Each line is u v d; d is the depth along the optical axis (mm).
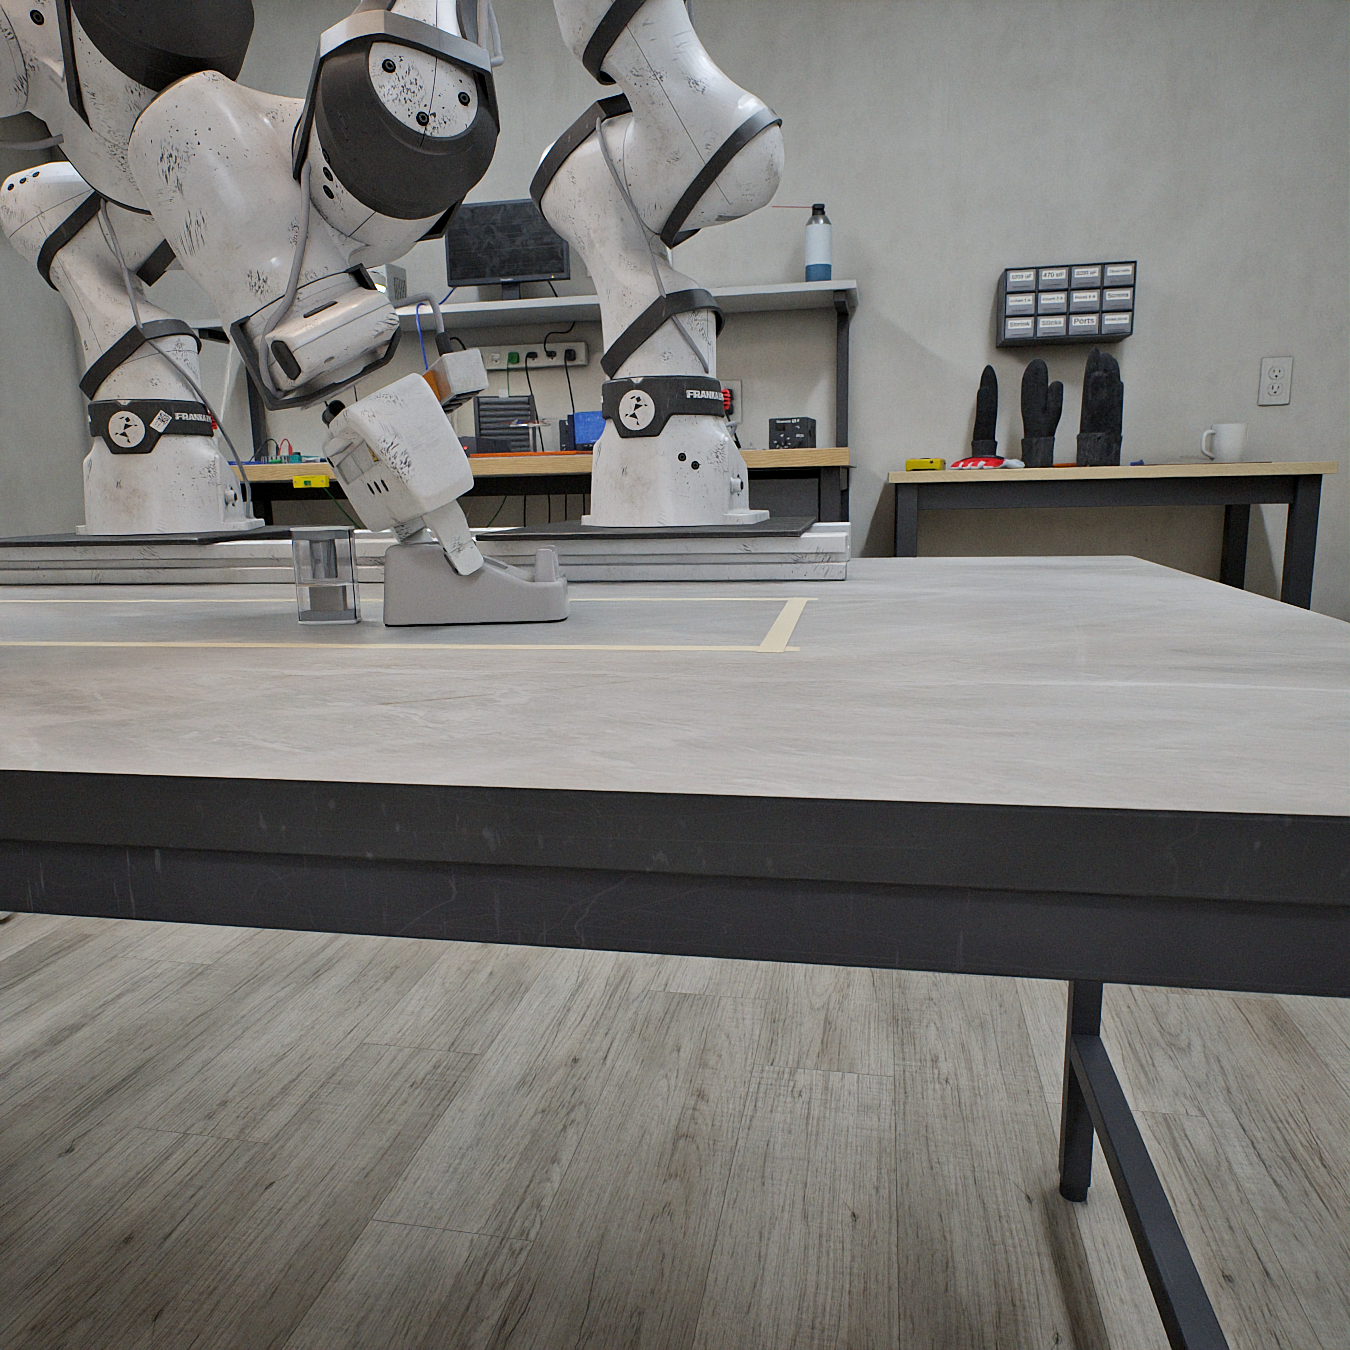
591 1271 1112
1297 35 2393
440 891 334
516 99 2774
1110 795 290
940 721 381
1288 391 2532
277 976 1803
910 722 381
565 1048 1552
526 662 528
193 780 333
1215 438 2502
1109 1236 1144
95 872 359
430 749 358
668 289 951
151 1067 1526
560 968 1809
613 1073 1484
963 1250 1129
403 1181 1263
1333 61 2388
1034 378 2458
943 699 418
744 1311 1053
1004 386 2665
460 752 353
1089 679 451
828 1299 1066
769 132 901
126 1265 1135
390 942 1928
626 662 521
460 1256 1138
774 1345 1011
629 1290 1084
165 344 1079
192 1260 1141
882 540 2801
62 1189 1262
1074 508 2687
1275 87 2421
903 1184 1237
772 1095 1422
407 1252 1146
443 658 546
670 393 962
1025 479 2211
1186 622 611
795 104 2638
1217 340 2547
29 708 443
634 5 857
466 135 572
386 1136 1352
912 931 307
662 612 714
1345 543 2575
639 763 334
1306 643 529
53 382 3098
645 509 976
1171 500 2193
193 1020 1659
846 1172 1261
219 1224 1196
